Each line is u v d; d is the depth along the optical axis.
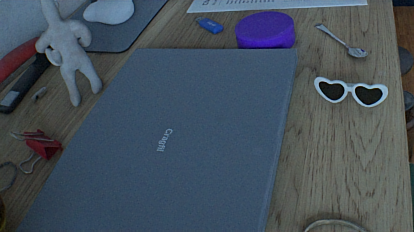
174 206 0.289
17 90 0.458
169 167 0.329
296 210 0.308
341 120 0.404
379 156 0.354
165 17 0.646
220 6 0.661
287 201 0.317
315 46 0.534
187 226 0.271
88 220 0.265
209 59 0.484
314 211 0.305
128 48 0.561
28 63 0.486
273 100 0.407
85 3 0.731
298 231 0.288
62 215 0.265
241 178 0.316
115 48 0.559
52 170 0.314
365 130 0.387
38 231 0.245
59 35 0.408
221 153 0.343
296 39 0.554
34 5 0.606
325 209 0.306
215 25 0.589
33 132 0.376
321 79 0.422
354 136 0.381
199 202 0.293
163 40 0.579
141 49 0.516
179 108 0.403
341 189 0.324
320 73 0.480
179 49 0.510
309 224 0.294
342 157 0.358
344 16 0.601
